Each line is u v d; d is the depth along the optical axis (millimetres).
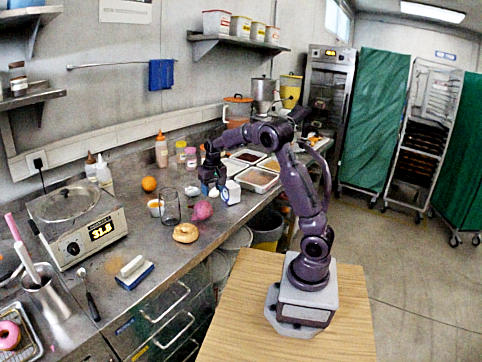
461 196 2002
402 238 2258
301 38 2635
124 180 1178
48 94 621
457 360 1017
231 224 918
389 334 1316
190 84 1470
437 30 3789
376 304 1554
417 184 2407
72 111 909
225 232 876
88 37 854
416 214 2679
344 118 2663
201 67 1502
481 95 1693
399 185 3166
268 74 2237
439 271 1800
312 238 605
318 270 625
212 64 1577
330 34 3502
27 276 439
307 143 994
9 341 333
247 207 1030
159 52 1201
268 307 737
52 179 905
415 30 4100
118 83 1063
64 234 588
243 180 1205
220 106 1715
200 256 777
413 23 4064
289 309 639
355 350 627
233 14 1579
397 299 1577
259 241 1689
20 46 621
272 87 1666
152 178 1075
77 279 600
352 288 861
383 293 1643
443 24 3676
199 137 1665
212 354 618
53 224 609
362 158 2644
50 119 832
